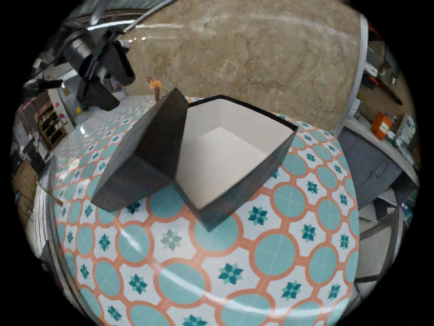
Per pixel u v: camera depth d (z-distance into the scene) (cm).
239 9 20.4
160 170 9.3
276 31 22.2
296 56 25.2
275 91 37.9
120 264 10.3
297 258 11.4
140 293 7.7
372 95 38.5
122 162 8.3
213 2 20.2
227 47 33.9
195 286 9.9
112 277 8.1
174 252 13.4
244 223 16.5
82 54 5.9
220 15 24.4
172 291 9.0
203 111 27.9
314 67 24.2
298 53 24.1
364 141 34.0
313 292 6.3
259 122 23.7
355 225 11.4
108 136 36.3
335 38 12.2
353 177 49.0
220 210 12.0
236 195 12.5
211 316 6.4
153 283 9.5
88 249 10.0
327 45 16.0
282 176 22.3
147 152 8.7
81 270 6.0
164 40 39.3
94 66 8.9
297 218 16.0
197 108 26.3
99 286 5.7
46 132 167.1
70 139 41.9
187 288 9.6
